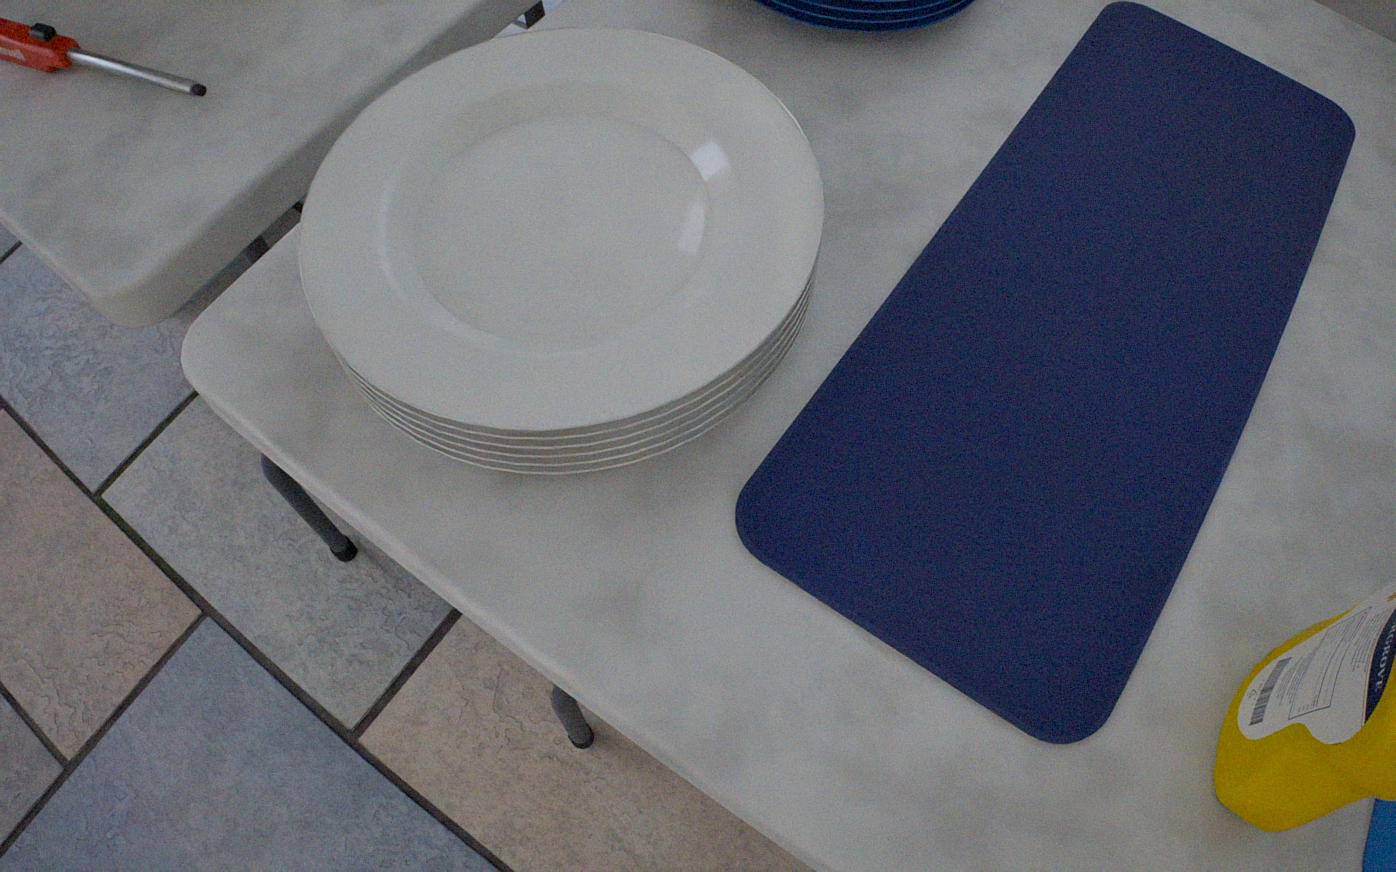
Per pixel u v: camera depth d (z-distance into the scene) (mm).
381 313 448
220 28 652
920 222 556
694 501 472
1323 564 453
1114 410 493
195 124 602
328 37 641
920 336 514
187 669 1175
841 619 443
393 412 450
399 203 490
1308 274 542
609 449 440
